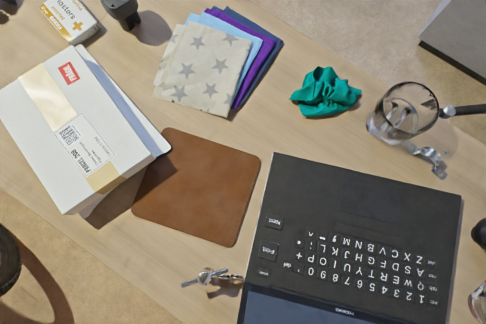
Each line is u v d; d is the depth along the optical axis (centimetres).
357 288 60.0
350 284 60.1
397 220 62.2
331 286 60.1
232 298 61.2
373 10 183.3
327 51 70.0
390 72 177.0
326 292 59.9
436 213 62.6
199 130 66.8
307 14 182.6
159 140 65.3
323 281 60.2
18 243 160.0
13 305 155.1
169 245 62.8
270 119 67.3
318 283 60.2
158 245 62.8
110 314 154.8
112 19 70.8
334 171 63.8
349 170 63.8
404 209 62.6
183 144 65.8
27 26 70.4
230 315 60.7
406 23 182.1
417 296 59.8
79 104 61.3
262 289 59.0
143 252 62.5
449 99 174.7
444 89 175.6
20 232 160.9
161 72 68.4
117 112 61.1
